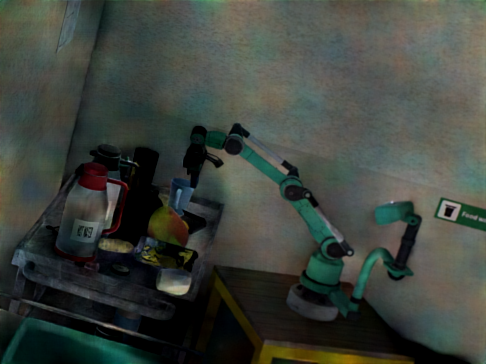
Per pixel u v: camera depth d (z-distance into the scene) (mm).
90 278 2895
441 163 3580
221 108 3686
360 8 3497
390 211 2790
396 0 3467
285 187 3139
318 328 3143
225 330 3911
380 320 3287
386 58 3524
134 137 3781
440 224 3637
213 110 3694
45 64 2932
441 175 3591
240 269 3420
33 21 2618
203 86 3678
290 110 3638
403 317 3755
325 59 3566
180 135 3744
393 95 3552
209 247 3212
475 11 3425
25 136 2948
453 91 3508
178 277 2883
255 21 3580
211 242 3251
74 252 2967
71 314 2358
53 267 2912
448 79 3501
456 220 3621
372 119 3588
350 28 3522
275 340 3013
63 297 3598
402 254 2820
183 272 2899
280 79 3616
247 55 3617
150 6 3641
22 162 3016
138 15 3658
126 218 3346
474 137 3534
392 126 3581
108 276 2882
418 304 3731
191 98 3699
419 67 3509
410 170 3608
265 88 3635
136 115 3757
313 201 3103
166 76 3696
